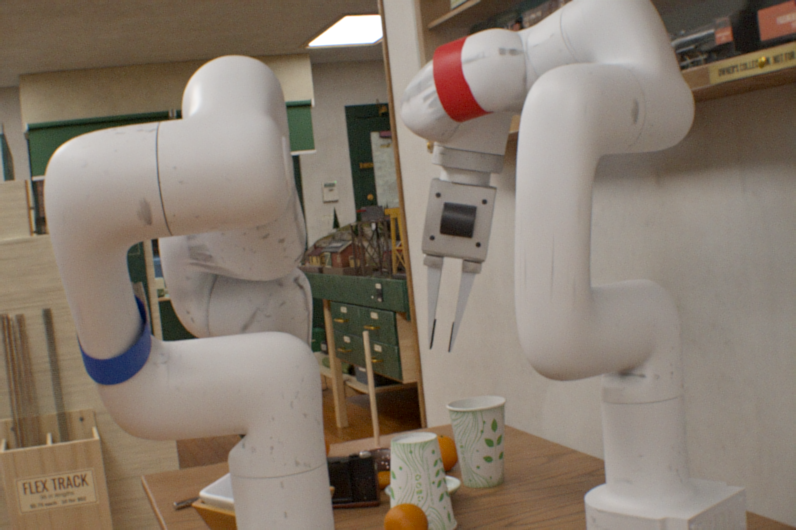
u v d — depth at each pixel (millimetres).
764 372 1085
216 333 913
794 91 985
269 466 799
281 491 800
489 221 1110
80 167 669
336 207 9836
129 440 3244
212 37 7808
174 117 8701
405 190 2089
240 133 678
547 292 862
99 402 3210
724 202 1119
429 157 1944
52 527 2947
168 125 687
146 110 8621
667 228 1233
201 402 793
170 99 8685
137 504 3256
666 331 928
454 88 1001
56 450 2947
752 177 1067
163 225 686
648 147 899
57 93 8370
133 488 3251
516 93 990
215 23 7282
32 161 8304
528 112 857
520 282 888
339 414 5585
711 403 1186
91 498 2983
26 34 6756
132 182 667
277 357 804
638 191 1284
